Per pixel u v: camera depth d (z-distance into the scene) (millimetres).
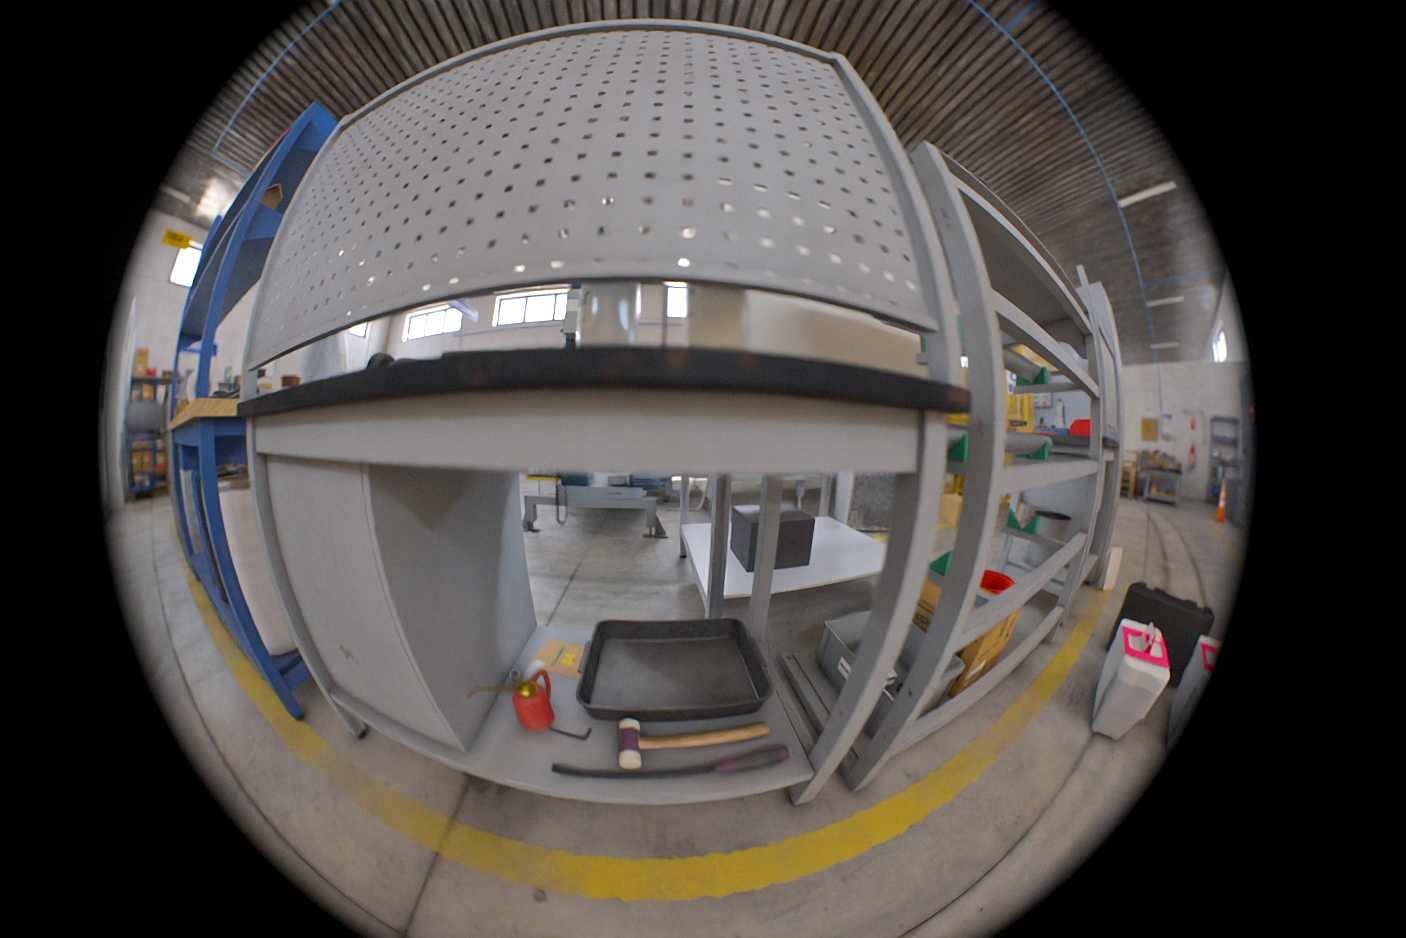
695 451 242
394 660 255
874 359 895
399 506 297
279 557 212
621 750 359
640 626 754
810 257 229
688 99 204
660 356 206
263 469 198
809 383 215
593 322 302
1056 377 1278
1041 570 333
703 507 3039
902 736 286
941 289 227
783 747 353
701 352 208
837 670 648
